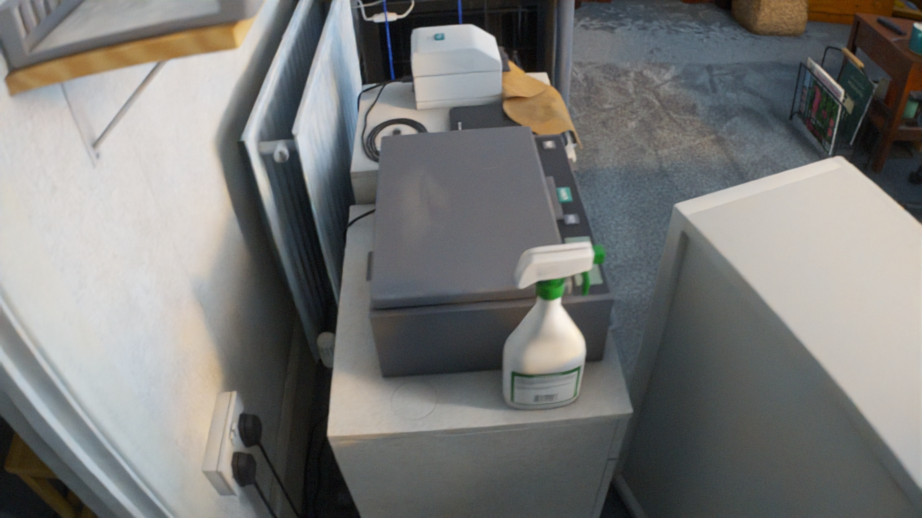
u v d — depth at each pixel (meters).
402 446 0.864
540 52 1.917
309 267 1.367
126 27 0.469
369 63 1.906
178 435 0.810
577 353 0.781
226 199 1.085
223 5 0.454
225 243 1.068
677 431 1.041
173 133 0.863
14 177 0.486
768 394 0.772
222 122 1.077
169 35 0.464
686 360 0.955
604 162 2.221
